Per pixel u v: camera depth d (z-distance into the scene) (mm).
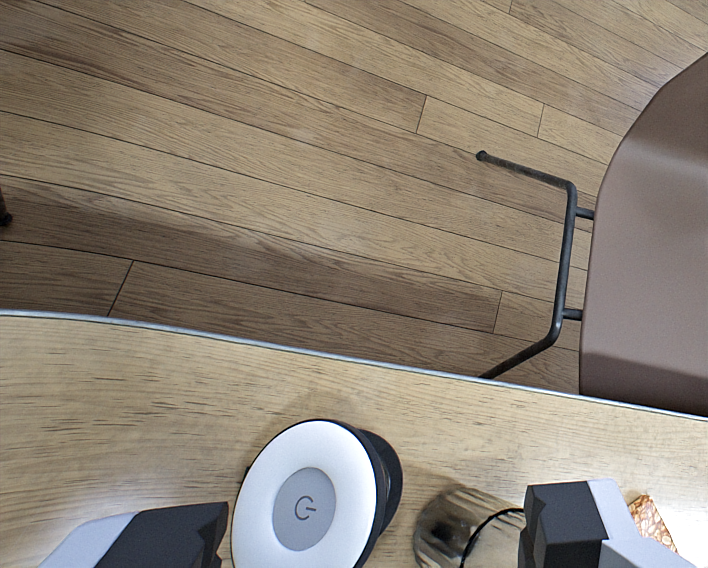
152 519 91
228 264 1080
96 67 1036
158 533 89
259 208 1122
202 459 430
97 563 85
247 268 1094
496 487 533
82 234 986
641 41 1696
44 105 996
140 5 1084
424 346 1231
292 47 1205
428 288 1256
